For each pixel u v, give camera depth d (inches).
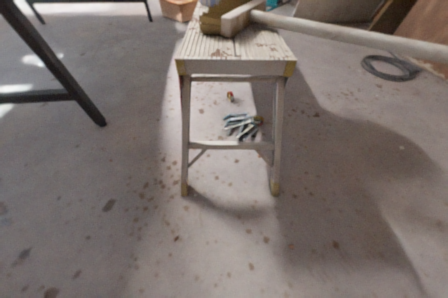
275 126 21.31
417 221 24.64
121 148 32.26
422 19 52.70
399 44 15.89
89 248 21.98
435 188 27.95
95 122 34.46
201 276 20.33
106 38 65.75
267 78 18.50
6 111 38.41
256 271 20.71
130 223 23.94
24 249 21.81
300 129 36.10
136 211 24.98
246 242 22.65
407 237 23.30
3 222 23.80
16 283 19.70
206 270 20.70
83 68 51.02
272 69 16.55
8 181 27.70
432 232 23.74
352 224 24.26
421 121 38.21
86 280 19.95
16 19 20.37
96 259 21.25
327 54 59.45
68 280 19.93
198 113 38.88
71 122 36.48
